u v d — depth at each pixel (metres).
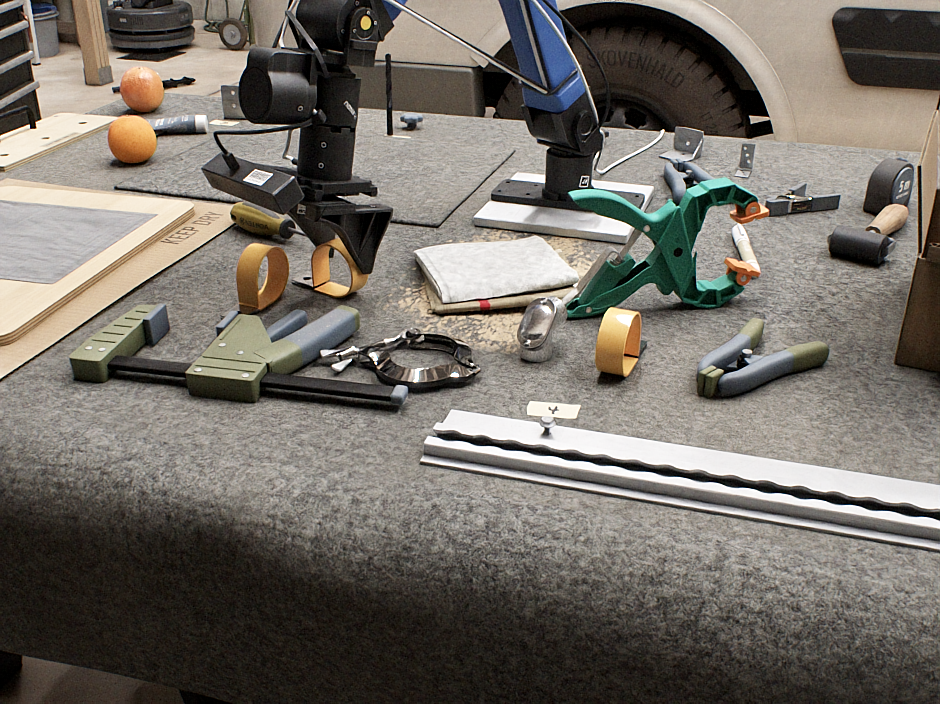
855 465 0.832
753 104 3.235
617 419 0.896
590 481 0.804
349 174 1.055
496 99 3.391
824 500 0.784
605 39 2.818
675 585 0.720
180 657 0.884
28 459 0.855
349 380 0.957
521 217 1.315
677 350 1.014
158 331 1.024
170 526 0.809
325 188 1.023
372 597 0.771
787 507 0.764
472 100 2.990
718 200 1.052
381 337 1.038
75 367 0.948
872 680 0.680
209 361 0.937
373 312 1.091
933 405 0.919
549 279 1.111
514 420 0.888
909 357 0.979
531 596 0.741
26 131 1.694
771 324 1.068
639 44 2.790
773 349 1.017
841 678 0.685
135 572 0.840
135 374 0.966
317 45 1.023
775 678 0.697
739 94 2.907
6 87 3.601
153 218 1.300
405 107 3.074
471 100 2.990
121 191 1.447
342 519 0.780
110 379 0.957
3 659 1.652
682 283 1.078
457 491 0.798
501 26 2.857
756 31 2.665
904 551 0.734
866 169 1.552
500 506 0.779
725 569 0.719
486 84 3.470
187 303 1.110
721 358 0.956
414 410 0.908
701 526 0.759
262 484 0.807
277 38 1.016
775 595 0.704
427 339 1.019
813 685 0.691
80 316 1.068
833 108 2.708
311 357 0.977
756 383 0.936
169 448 0.852
